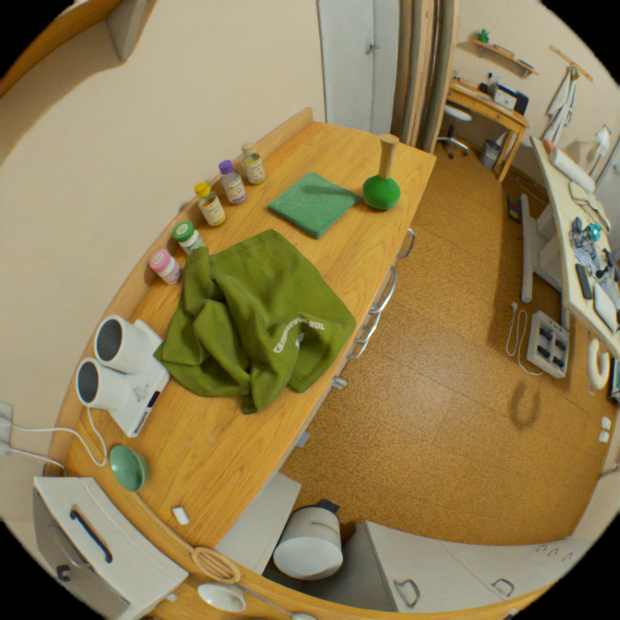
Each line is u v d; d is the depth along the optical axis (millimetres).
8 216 135
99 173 274
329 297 433
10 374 182
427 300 1347
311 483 1003
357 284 443
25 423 207
